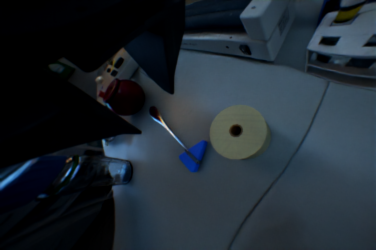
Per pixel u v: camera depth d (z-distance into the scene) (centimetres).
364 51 8.7
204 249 11.7
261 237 10.0
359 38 9.3
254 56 19.2
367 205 8.4
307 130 12.4
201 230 12.5
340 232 8.5
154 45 7.2
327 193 9.2
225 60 24.1
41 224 104.3
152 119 27.4
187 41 27.2
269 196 11.1
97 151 118.3
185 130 21.4
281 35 16.7
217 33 20.9
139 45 8.0
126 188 22.1
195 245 12.2
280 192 10.8
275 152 13.2
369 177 8.8
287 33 19.3
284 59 17.7
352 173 9.1
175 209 15.3
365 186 8.7
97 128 5.2
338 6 13.4
